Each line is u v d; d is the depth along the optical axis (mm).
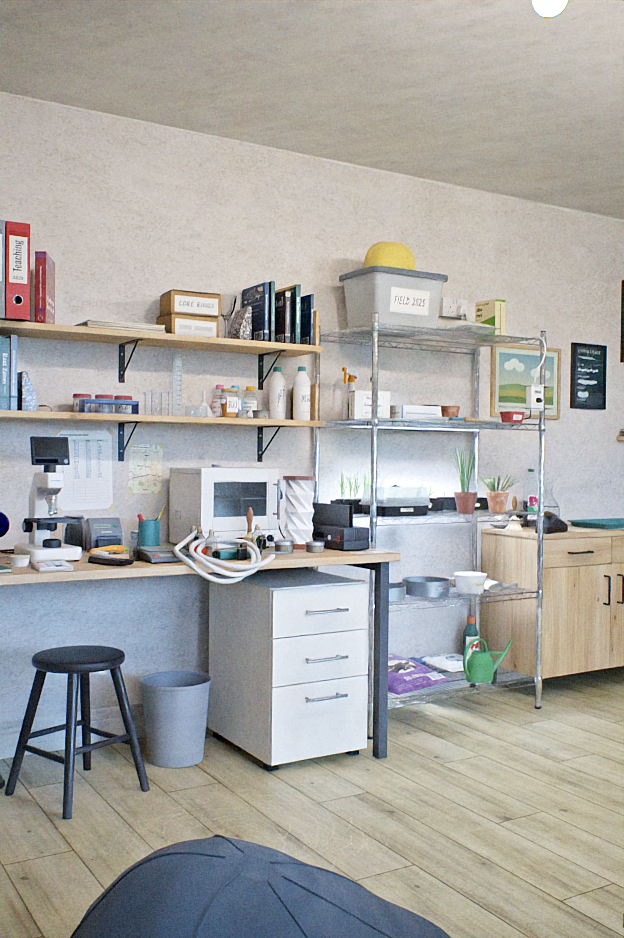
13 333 3224
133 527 3544
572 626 4188
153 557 2922
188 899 1300
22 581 2623
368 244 4083
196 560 3016
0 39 2844
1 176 3269
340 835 2653
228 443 3746
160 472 3596
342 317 4019
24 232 3029
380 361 4127
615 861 2500
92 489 3458
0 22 2732
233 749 3419
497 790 3025
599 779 3139
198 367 3672
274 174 3834
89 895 2277
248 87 3195
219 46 2877
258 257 3802
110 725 3494
